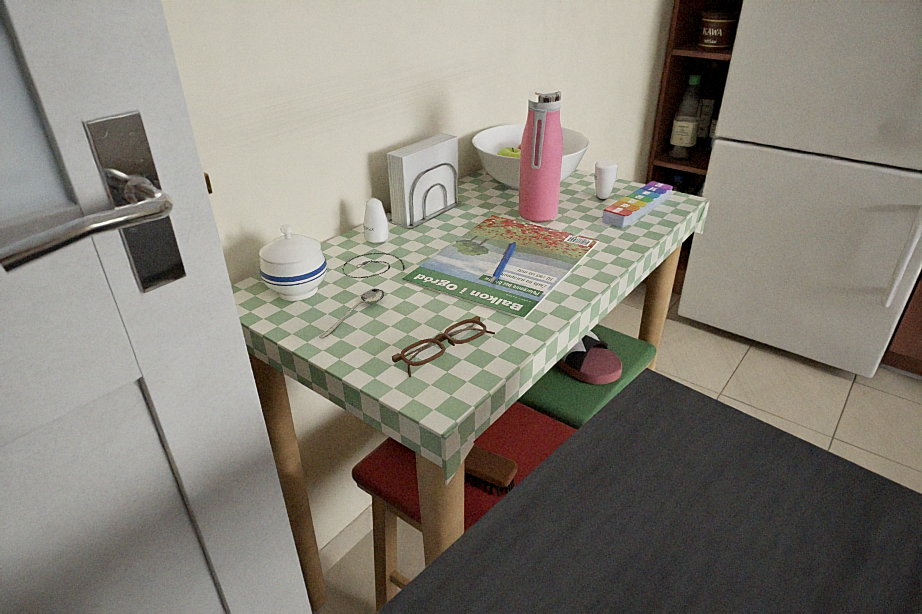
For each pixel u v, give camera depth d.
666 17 1.856
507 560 0.458
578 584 0.440
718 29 1.850
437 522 0.769
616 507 0.498
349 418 1.247
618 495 0.508
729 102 1.713
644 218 1.086
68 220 0.468
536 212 1.066
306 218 0.987
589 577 0.445
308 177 0.964
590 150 1.735
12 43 0.416
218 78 0.794
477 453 0.958
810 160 1.649
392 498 0.945
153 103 0.487
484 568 0.452
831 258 1.721
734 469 0.530
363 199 1.077
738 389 1.831
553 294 0.868
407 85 1.072
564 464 0.538
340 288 0.891
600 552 0.462
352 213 1.066
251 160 0.872
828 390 1.821
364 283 0.903
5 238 0.440
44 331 0.482
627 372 1.191
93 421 0.552
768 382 1.857
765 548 0.463
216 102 0.803
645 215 1.097
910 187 1.535
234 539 0.723
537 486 0.517
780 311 1.877
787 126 1.648
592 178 1.261
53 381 0.500
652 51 1.855
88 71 0.444
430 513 0.770
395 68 1.036
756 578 0.442
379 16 0.973
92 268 0.494
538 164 1.016
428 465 0.722
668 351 1.999
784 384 1.848
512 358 0.741
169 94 0.494
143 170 0.493
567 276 0.911
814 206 1.691
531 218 1.075
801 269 1.785
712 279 1.971
